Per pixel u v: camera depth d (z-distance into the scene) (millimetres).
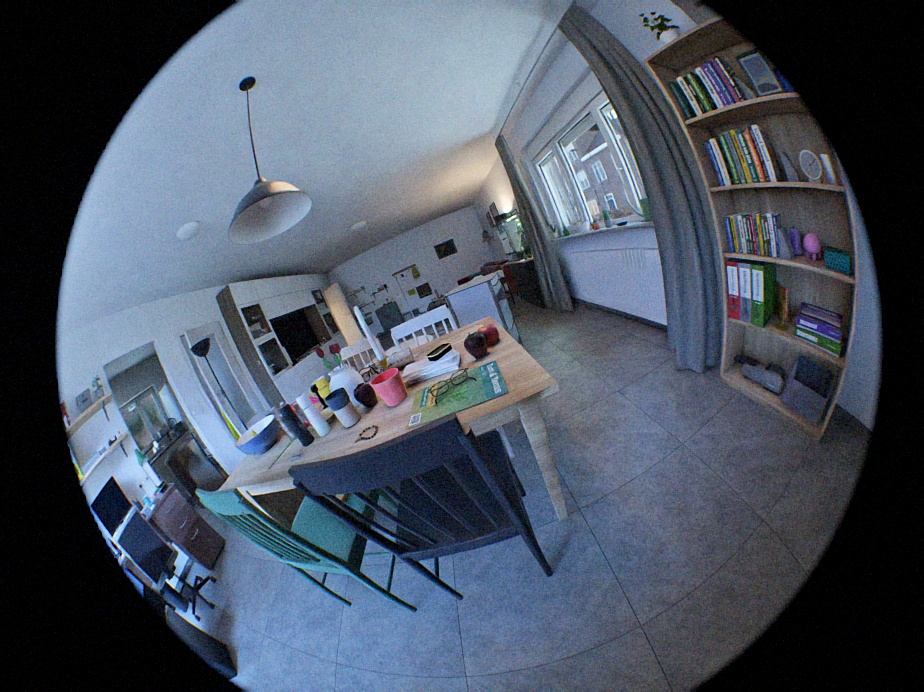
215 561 749
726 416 797
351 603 655
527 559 742
